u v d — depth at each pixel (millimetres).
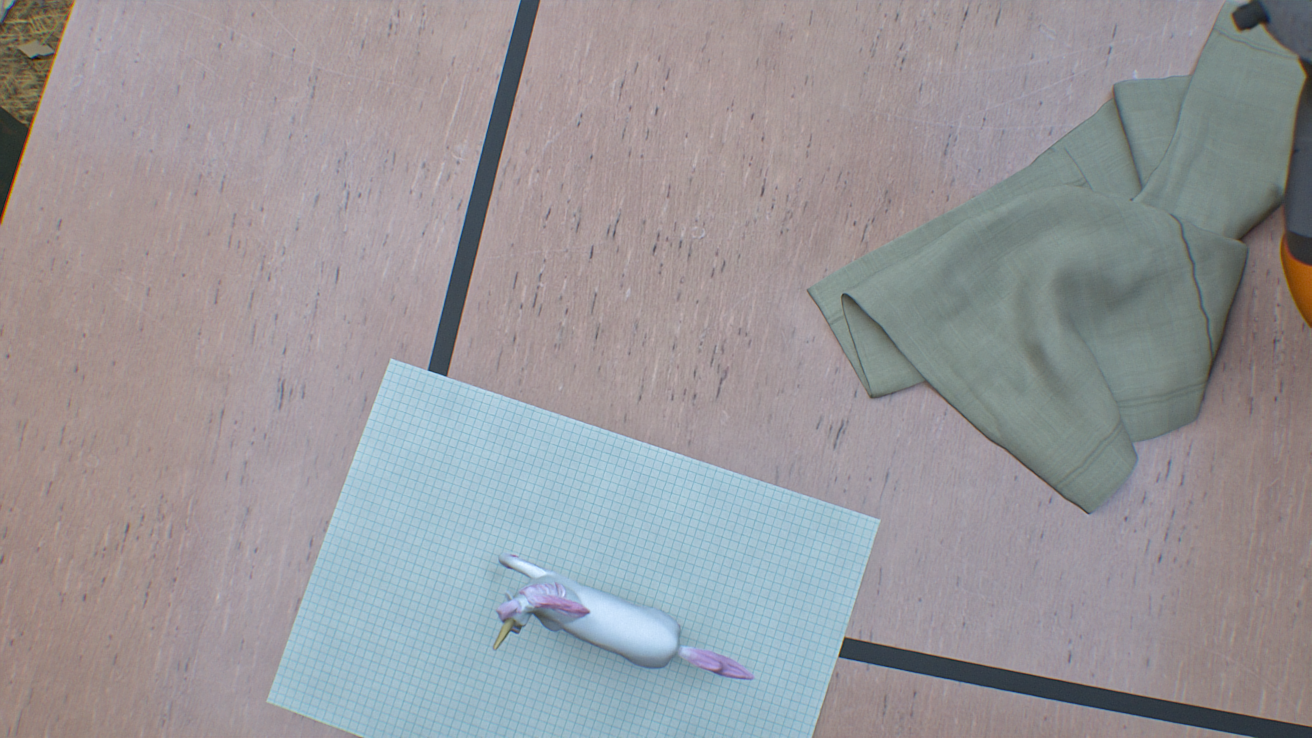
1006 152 795
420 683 735
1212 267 750
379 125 795
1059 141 795
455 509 753
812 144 794
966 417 763
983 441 763
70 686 733
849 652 740
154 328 772
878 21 809
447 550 749
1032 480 759
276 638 740
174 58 803
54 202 786
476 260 780
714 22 808
